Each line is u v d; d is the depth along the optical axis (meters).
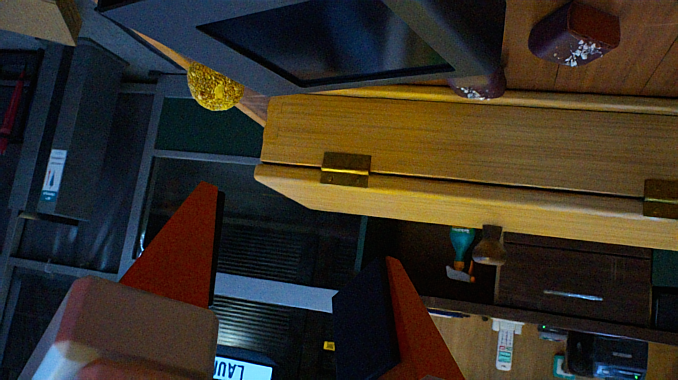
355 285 0.126
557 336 1.789
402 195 0.314
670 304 1.504
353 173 0.319
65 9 1.968
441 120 0.314
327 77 0.247
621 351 1.689
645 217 0.281
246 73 0.251
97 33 2.332
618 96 0.290
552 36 0.215
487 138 0.306
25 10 1.930
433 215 0.376
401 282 0.119
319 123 0.331
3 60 2.747
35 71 2.595
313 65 0.235
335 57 0.223
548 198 0.293
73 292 0.070
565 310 1.576
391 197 0.326
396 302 0.114
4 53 2.670
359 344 0.116
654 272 1.535
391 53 0.212
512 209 0.306
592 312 1.557
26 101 2.571
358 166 0.319
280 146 0.334
